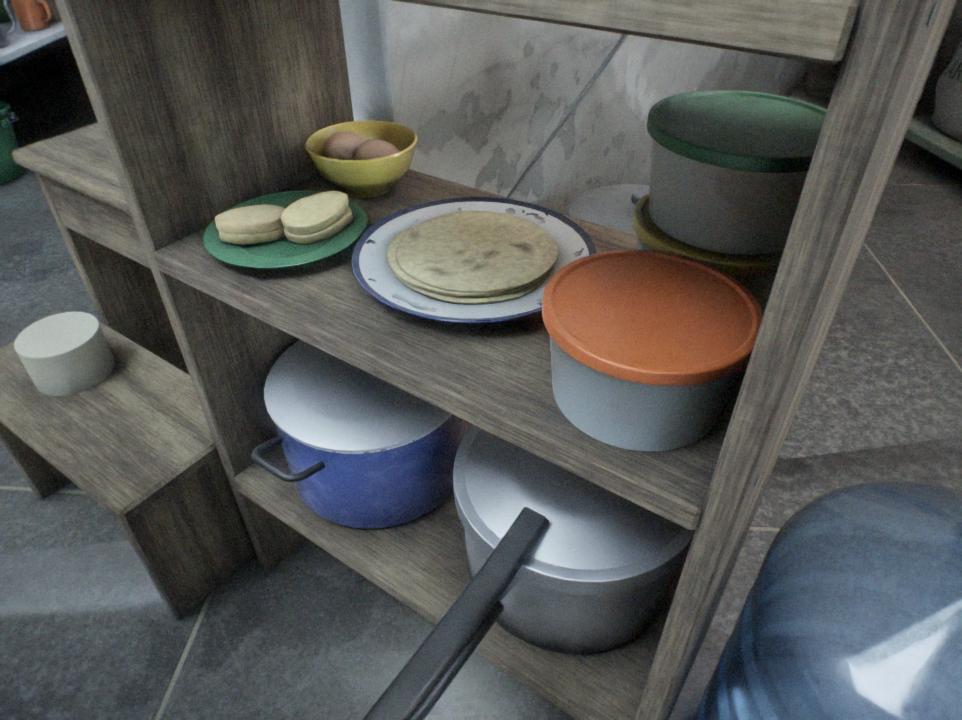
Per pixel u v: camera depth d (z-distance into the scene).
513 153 0.967
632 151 1.352
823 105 2.387
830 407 1.144
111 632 0.830
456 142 0.842
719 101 0.464
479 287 0.494
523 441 0.416
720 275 0.415
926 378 1.203
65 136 0.863
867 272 1.490
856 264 1.517
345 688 0.775
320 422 0.642
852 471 1.030
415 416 0.650
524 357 0.463
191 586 0.835
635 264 0.428
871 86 0.214
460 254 0.533
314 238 0.580
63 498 0.998
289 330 0.513
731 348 0.359
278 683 0.780
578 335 0.369
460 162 0.865
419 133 0.775
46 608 0.856
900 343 1.285
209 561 0.846
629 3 0.241
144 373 0.856
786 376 0.289
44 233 1.661
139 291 1.005
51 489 0.998
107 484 0.710
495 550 0.514
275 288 0.535
